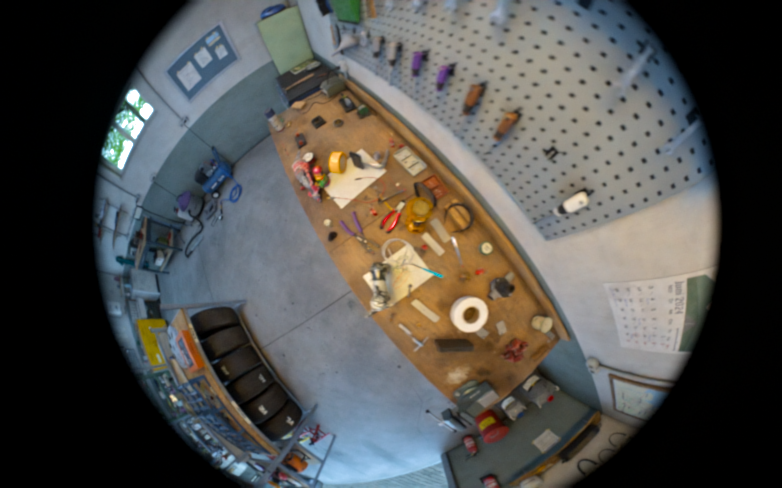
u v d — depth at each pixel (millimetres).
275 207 1759
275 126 902
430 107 607
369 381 1318
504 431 815
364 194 858
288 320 1444
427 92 558
